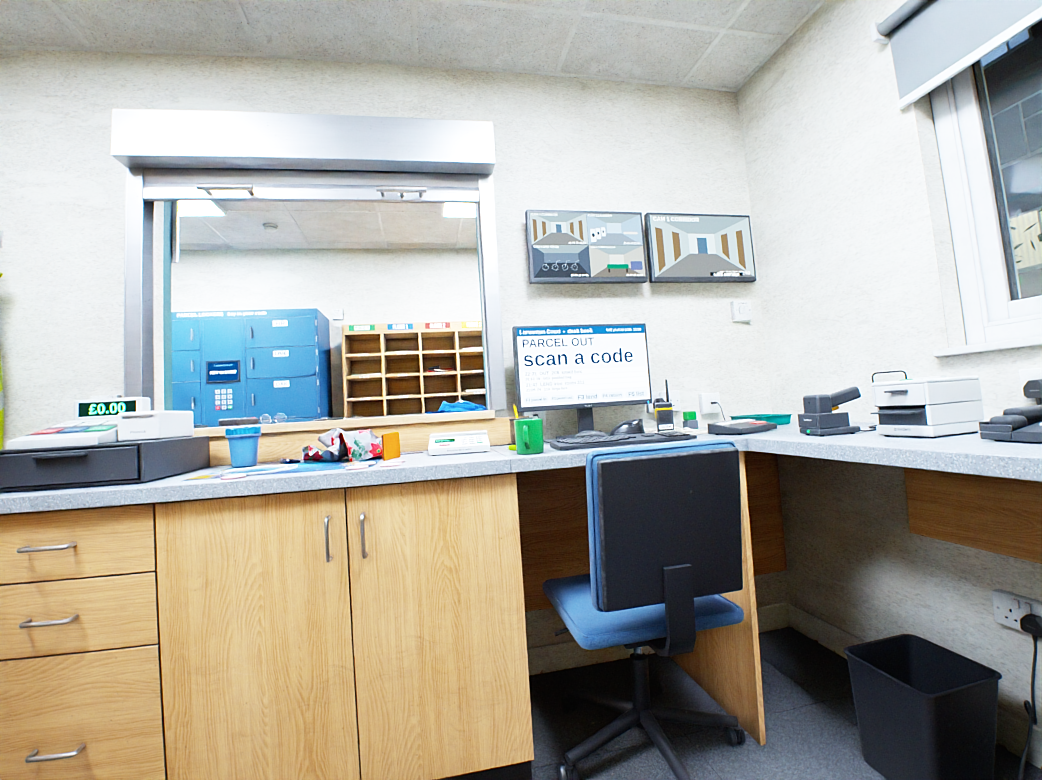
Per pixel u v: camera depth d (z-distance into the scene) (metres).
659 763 1.306
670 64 2.013
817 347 1.845
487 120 1.968
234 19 1.626
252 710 1.102
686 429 1.729
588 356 1.807
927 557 1.448
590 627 1.208
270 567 1.137
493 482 1.256
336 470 1.215
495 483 1.256
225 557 1.119
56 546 1.025
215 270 3.770
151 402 1.636
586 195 2.025
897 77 1.442
